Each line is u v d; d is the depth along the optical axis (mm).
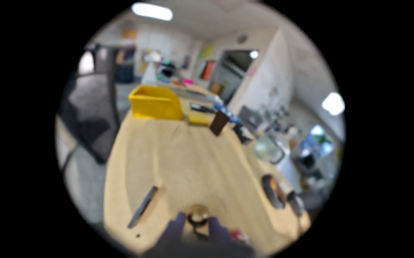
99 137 465
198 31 1824
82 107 244
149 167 177
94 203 268
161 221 101
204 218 68
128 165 155
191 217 69
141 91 325
